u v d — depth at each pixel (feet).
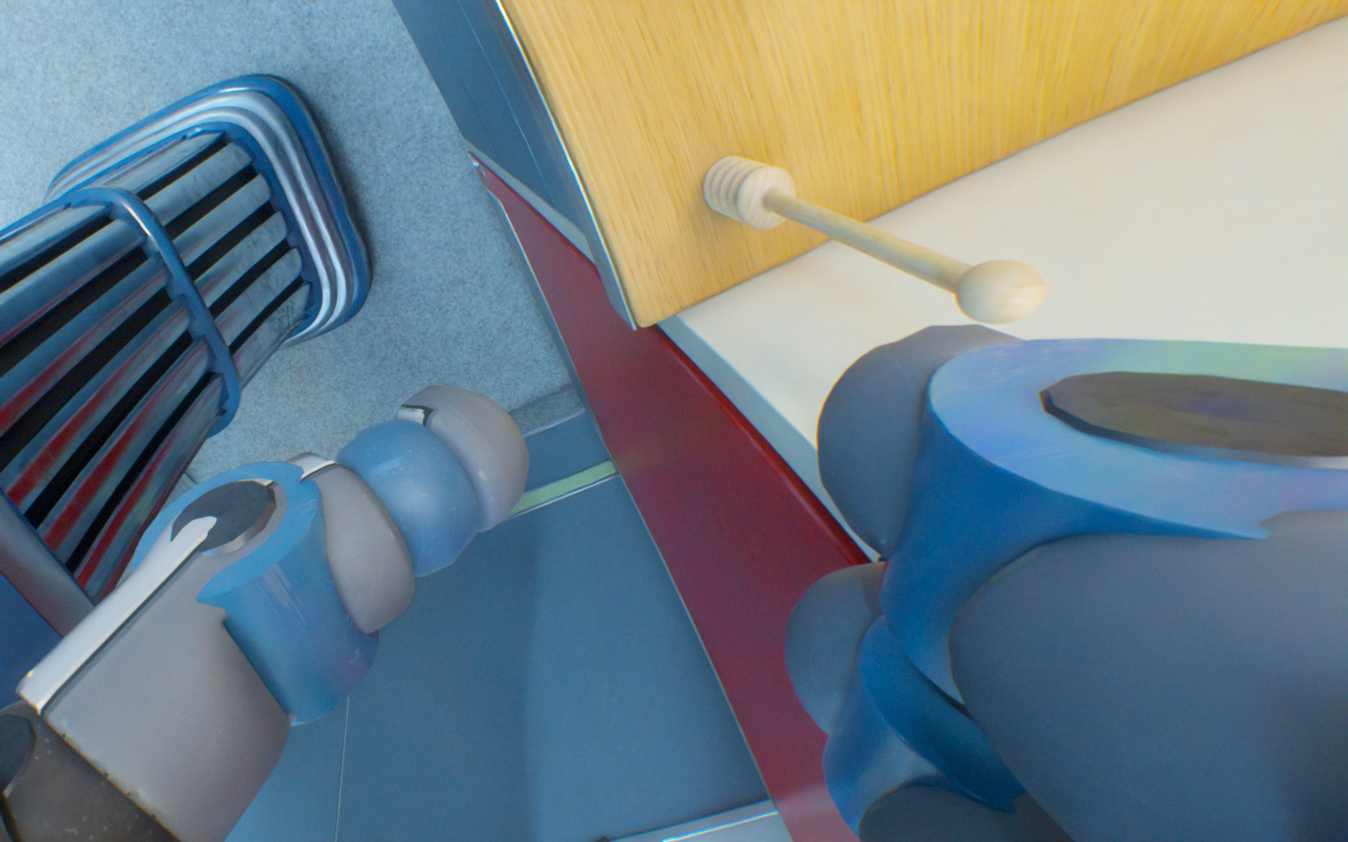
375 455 0.250
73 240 1.569
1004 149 0.509
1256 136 0.395
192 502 0.241
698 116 0.534
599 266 0.701
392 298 3.702
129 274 1.571
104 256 1.498
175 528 0.226
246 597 0.192
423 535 0.239
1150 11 0.448
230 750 0.167
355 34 2.936
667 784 1.672
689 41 0.499
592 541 2.751
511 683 2.348
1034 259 0.400
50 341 1.221
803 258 0.595
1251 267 0.319
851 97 0.503
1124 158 0.436
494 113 1.319
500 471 0.254
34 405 1.209
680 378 0.725
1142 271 0.346
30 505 1.039
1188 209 0.369
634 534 2.640
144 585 0.197
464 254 3.526
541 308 2.912
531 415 3.891
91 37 2.978
